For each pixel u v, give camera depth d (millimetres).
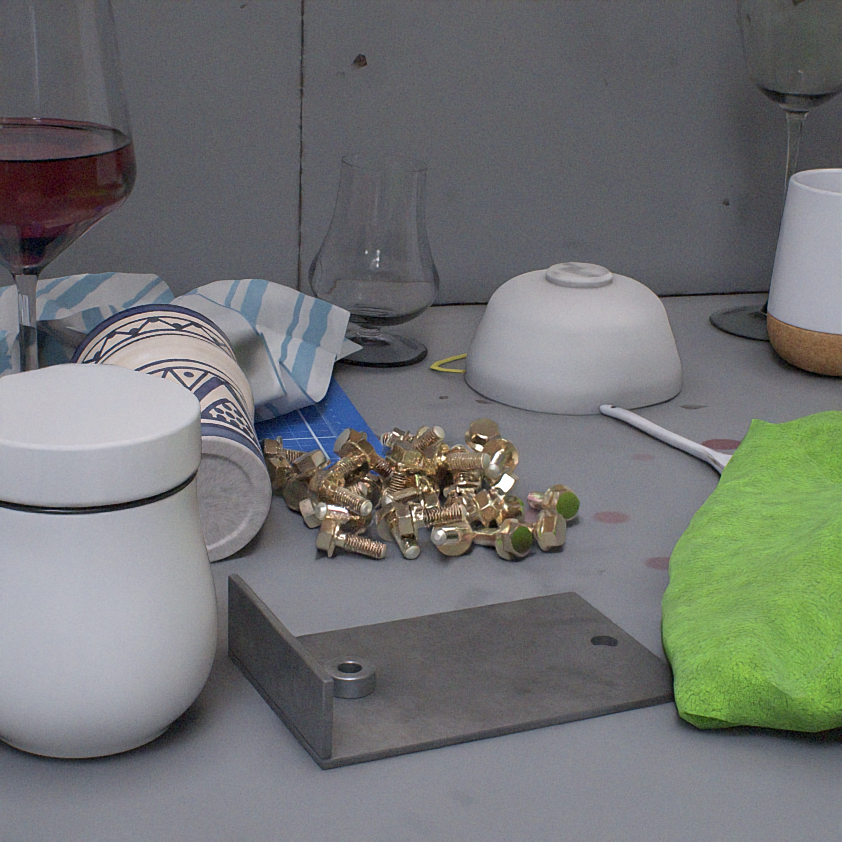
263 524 877
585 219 1232
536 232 1227
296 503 886
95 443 627
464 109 1189
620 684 731
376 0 1153
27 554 637
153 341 863
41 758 672
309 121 1166
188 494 661
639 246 1248
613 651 758
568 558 853
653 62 1210
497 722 700
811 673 685
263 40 1144
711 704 695
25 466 626
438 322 1189
